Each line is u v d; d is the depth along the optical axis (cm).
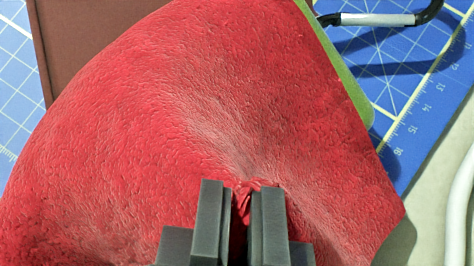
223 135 23.1
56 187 24.1
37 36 29.5
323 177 27.3
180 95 23.4
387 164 30.3
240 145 23.8
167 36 25.3
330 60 27.7
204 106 23.8
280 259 15.9
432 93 31.1
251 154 24.4
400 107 31.0
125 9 29.5
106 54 25.2
